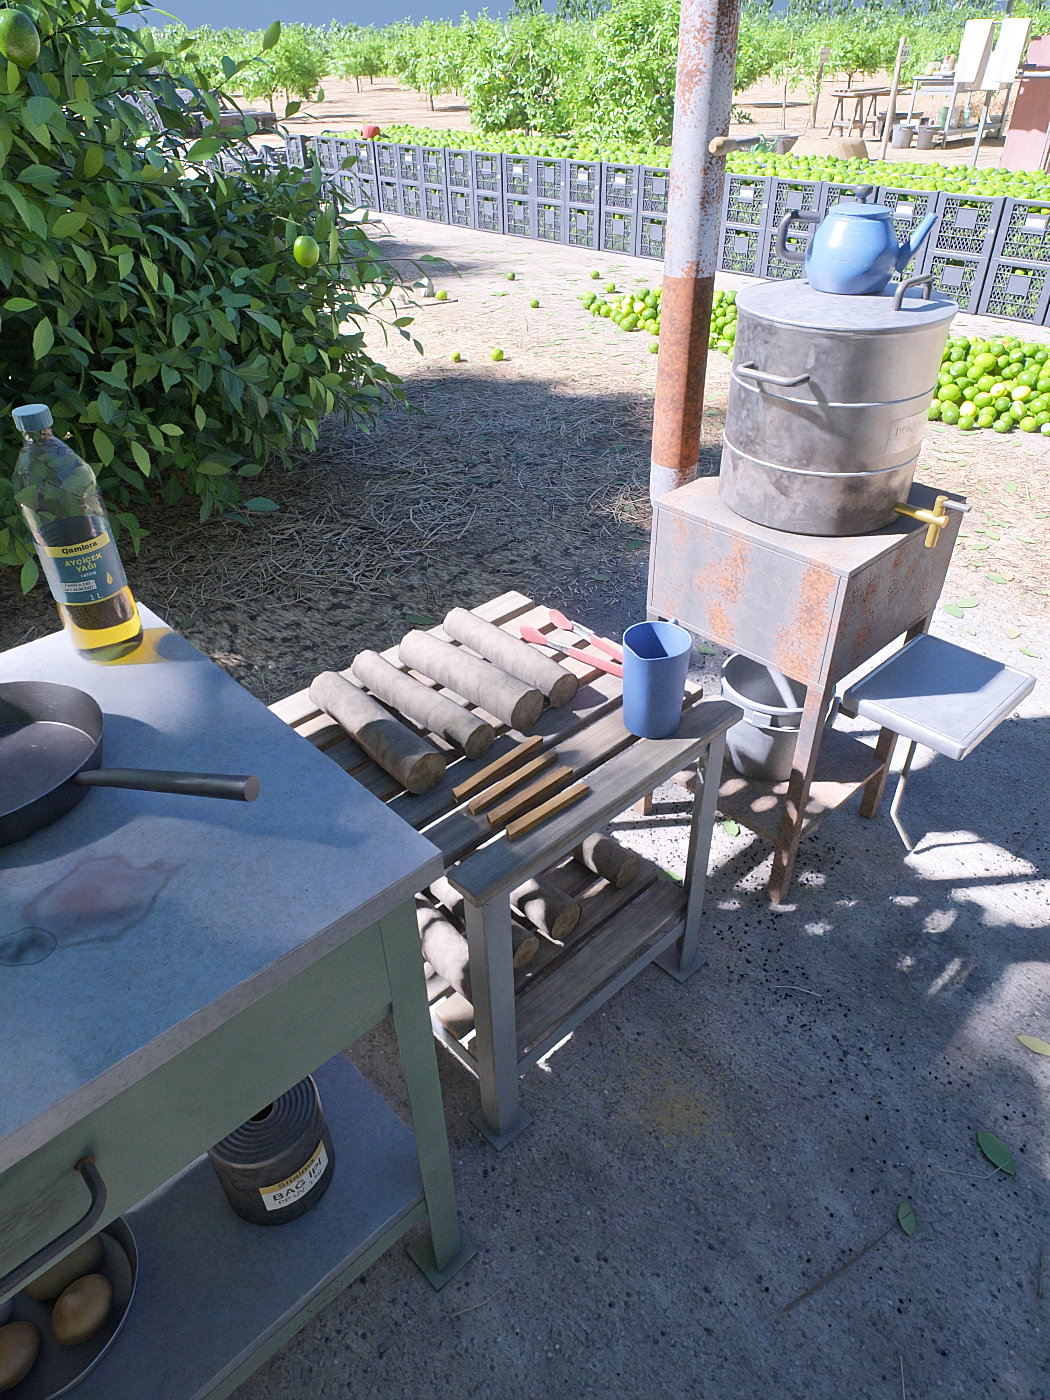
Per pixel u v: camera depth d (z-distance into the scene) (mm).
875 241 1213
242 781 733
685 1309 1156
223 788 736
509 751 1207
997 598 2577
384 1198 1063
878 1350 1114
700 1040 1464
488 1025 1187
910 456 1333
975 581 2659
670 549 1513
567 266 6464
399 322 2890
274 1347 981
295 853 772
